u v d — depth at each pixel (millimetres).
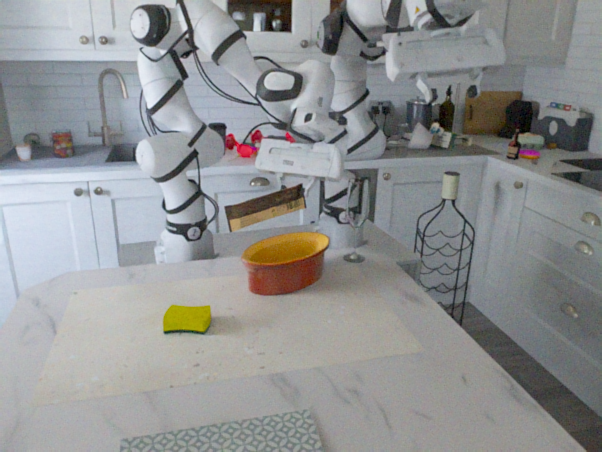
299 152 1099
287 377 835
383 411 762
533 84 3098
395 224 2586
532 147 2736
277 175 1103
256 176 2301
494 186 2550
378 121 3026
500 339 2567
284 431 710
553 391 2185
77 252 2213
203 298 1085
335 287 1145
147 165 1271
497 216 2557
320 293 1116
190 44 1230
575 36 2748
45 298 1072
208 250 1453
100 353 887
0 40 2111
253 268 1069
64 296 1082
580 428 1974
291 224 2438
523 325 2400
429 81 3021
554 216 2151
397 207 2554
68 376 825
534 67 3078
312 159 1084
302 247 1243
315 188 2395
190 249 1404
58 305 1045
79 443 689
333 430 723
